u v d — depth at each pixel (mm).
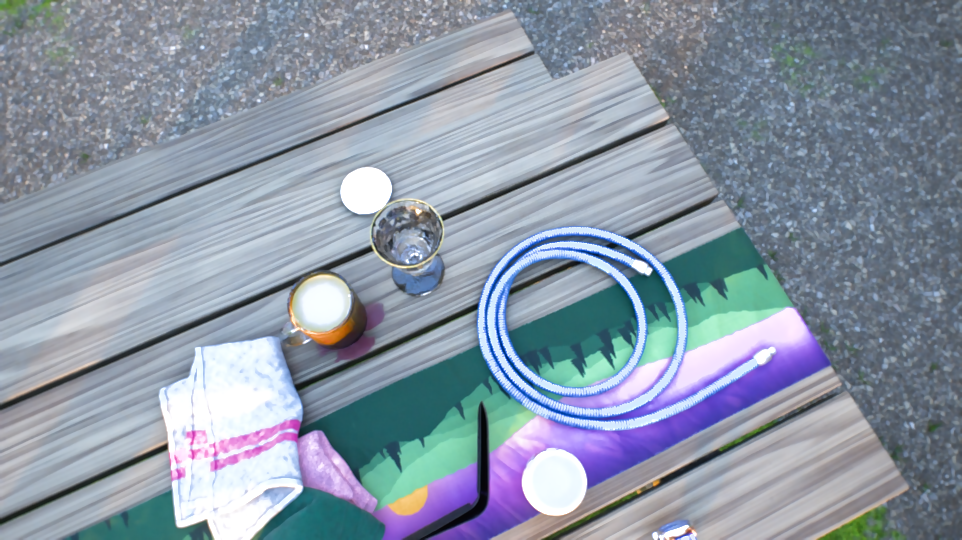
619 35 1874
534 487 751
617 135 916
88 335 823
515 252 845
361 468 768
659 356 811
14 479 766
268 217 876
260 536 706
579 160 919
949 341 1575
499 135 917
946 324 1589
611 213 877
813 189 1710
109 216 1202
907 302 1607
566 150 908
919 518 1443
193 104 1802
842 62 1841
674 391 797
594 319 827
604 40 1869
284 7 1911
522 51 1320
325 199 885
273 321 828
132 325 827
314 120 1268
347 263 854
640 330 810
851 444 775
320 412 790
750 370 792
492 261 854
